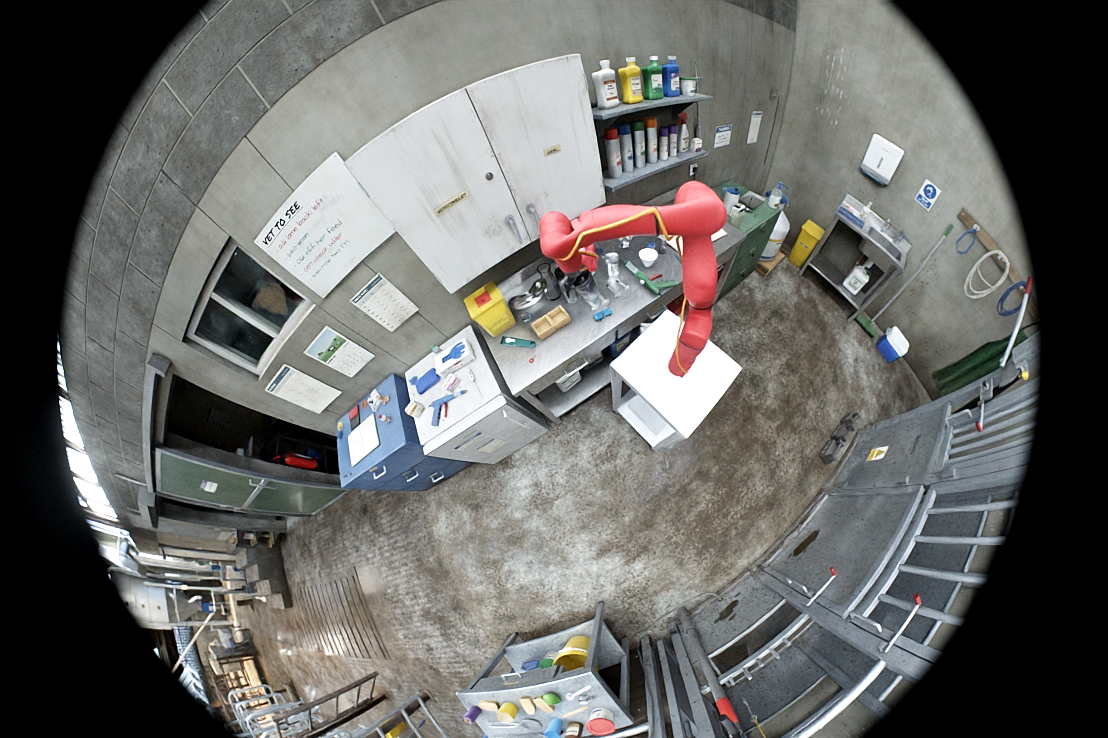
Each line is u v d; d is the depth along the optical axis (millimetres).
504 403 1121
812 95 653
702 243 454
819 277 1662
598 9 378
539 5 337
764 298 1790
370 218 709
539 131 600
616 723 314
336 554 1710
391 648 1109
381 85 390
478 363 1260
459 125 487
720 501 1268
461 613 1280
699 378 892
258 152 285
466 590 1379
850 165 778
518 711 416
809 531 799
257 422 1627
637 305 1099
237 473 889
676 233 399
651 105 669
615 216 413
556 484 1649
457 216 706
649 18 421
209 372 527
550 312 1154
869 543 348
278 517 2110
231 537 1247
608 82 599
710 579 1033
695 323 663
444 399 1182
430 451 1109
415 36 307
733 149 1236
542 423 1677
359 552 1686
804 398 1328
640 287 1141
